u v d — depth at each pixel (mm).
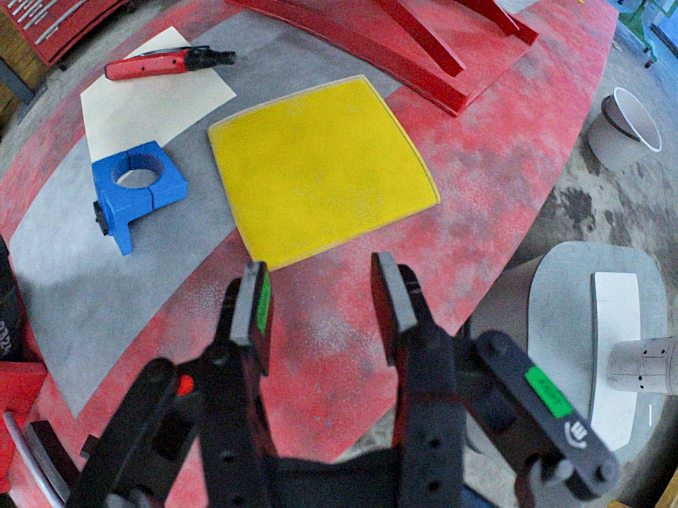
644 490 464
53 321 200
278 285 209
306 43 272
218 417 55
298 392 190
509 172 230
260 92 253
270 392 190
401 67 238
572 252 420
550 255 420
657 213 762
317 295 207
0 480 117
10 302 145
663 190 792
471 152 234
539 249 730
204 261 214
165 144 242
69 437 172
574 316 393
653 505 414
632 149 634
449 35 271
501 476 578
